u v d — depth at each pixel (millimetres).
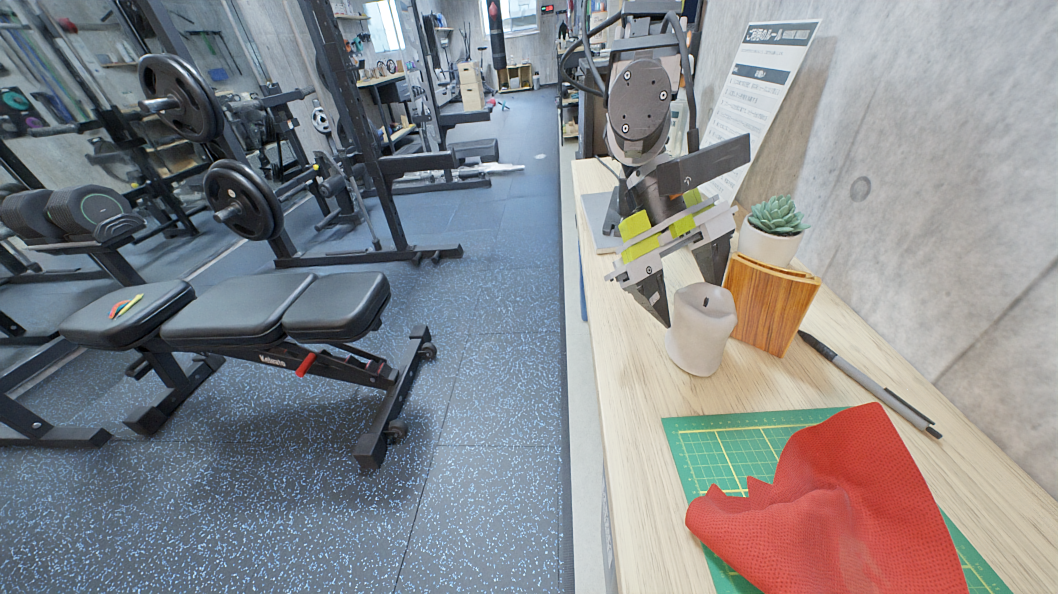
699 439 300
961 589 194
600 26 374
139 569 907
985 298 279
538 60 7704
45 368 1584
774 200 437
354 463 1076
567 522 879
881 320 371
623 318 438
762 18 570
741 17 634
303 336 942
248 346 976
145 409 1244
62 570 927
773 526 214
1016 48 256
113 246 1373
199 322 972
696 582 227
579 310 1535
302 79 3242
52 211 1236
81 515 1043
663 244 338
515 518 901
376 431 1078
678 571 233
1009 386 266
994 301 273
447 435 1116
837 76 421
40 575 923
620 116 280
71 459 1210
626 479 284
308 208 3061
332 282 1066
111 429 1298
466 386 1267
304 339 962
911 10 331
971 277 288
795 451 265
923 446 278
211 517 993
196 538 952
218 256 2404
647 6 337
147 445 1220
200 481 1087
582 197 735
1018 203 258
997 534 229
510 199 2681
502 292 1711
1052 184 240
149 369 1252
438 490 981
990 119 273
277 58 2957
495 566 824
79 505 1069
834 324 390
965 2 287
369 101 4388
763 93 512
